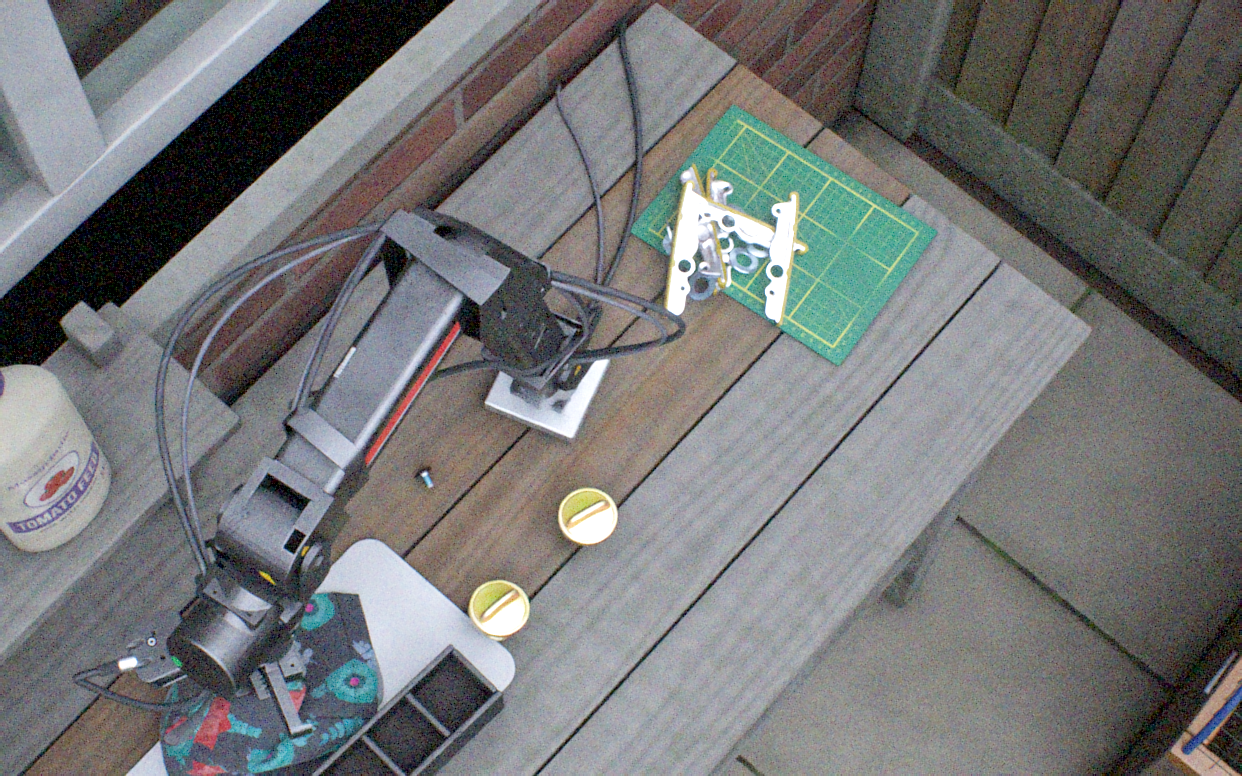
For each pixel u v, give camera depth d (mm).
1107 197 2720
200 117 1659
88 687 1423
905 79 2806
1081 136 2661
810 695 2612
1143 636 2650
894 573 2444
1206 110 2429
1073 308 2843
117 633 1757
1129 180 2655
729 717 1739
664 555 1797
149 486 1467
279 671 1492
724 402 1857
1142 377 2802
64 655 1748
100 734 1720
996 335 1889
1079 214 2796
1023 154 2786
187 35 1621
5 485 1316
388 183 1849
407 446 1834
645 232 1922
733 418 1851
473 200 1936
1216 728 2112
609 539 1802
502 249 1467
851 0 2626
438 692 1714
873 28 2766
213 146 1648
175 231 1616
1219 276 2664
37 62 1416
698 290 1902
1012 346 1885
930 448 1842
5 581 1434
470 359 1869
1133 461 2751
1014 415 1857
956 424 1852
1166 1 2326
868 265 1913
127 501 1461
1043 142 2748
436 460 1829
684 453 1836
